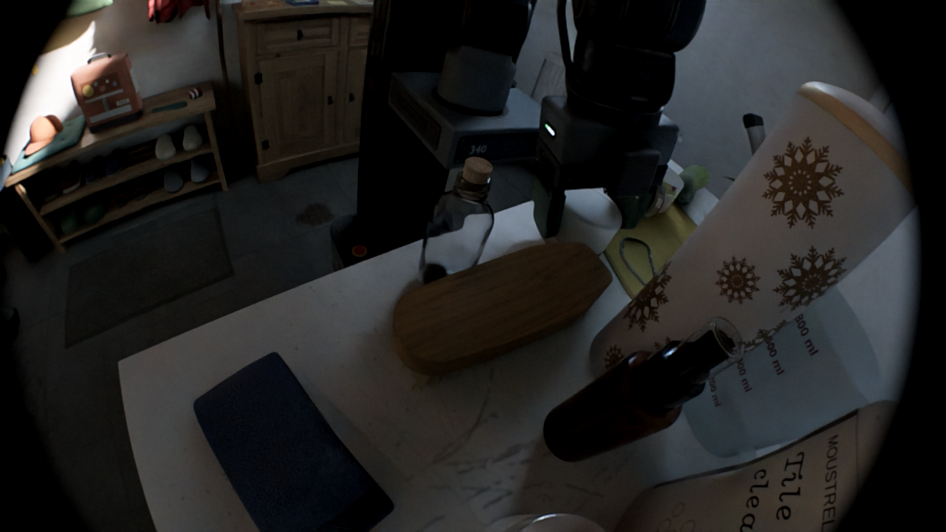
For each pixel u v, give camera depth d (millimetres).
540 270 214
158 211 1190
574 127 191
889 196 57
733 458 190
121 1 670
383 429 169
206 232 1186
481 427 182
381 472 153
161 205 1216
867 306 219
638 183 203
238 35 1095
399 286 235
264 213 1338
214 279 1067
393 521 138
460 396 193
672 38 144
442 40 647
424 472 159
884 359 151
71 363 670
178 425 135
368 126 782
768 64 838
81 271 875
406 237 1083
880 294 204
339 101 1431
